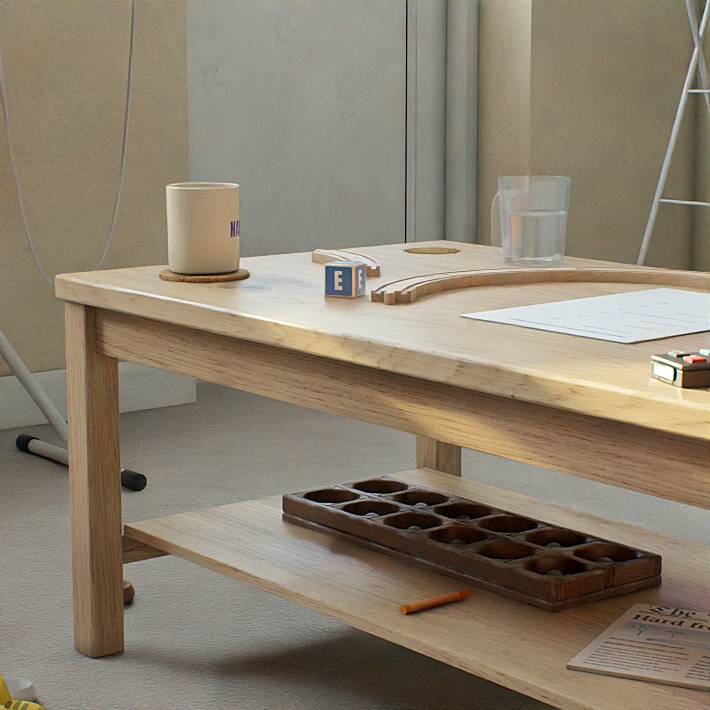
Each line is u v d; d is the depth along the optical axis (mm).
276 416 3465
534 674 1623
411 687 2019
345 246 4124
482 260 2199
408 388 1630
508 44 4102
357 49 4071
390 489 2203
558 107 4125
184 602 2323
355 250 2302
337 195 4090
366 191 4140
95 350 2057
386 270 2104
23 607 2302
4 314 3331
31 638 2184
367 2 4071
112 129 3419
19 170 3311
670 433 1391
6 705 1774
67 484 2937
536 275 1999
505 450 1539
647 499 2842
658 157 4350
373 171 4145
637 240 4343
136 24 3421
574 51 4133
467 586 1883
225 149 3888
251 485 2930
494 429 1547
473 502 2097
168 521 2136
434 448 2403
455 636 1726
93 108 3388
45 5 3300
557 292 1922
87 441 2067
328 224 4085
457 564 1899
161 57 3464
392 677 2051
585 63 4159
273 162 3970
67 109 3355
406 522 2048
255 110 3922
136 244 3485
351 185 4111
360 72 4084
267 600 2331
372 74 4106
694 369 1397
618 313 1759
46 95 3325
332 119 4053
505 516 2038
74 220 3395
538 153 4105
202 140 3849
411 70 4161
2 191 3296
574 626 1755
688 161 4417
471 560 1881
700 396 1365
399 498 2138
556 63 4103
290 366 1767
